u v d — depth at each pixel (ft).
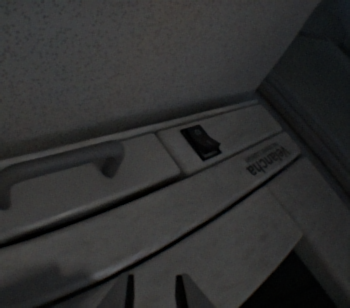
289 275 0.841
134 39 0.469
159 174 0.547
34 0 0.306
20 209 0.376
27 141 0.493
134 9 0.417
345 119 4.846
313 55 7.131
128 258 0.400
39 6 0.317
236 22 0.607
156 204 0.495
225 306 0.394
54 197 0.418
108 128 0.631
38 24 0.336
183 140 0.645
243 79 0.876
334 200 0.737
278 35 0.786
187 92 0.723
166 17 0.472
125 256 0.400
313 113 4.126
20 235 0.360
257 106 0.914
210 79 0.743
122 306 0.211
